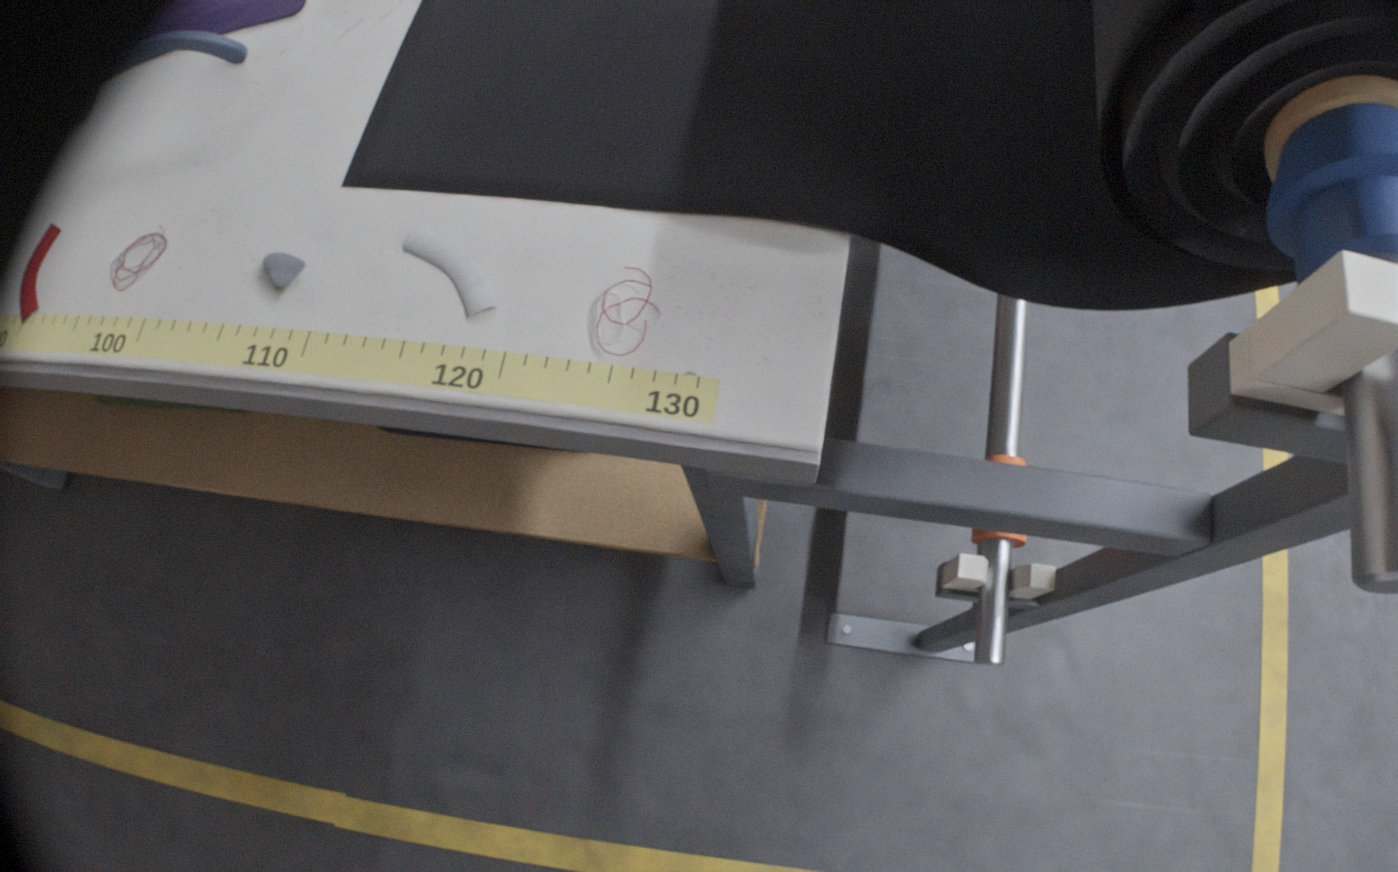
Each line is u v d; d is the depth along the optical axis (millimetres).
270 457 969
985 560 597
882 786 1140
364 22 369
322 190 345
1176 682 1191
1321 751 1175
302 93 358
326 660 1147
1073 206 392
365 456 974
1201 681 1193
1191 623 1213
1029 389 1290
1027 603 644
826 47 363
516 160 350
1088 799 1147
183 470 960
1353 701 1194
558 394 325
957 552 1223
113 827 1070
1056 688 1182
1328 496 298
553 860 1098
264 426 978
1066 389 1293
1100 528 387
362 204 343
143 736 1105
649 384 328
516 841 1102
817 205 342
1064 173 397
